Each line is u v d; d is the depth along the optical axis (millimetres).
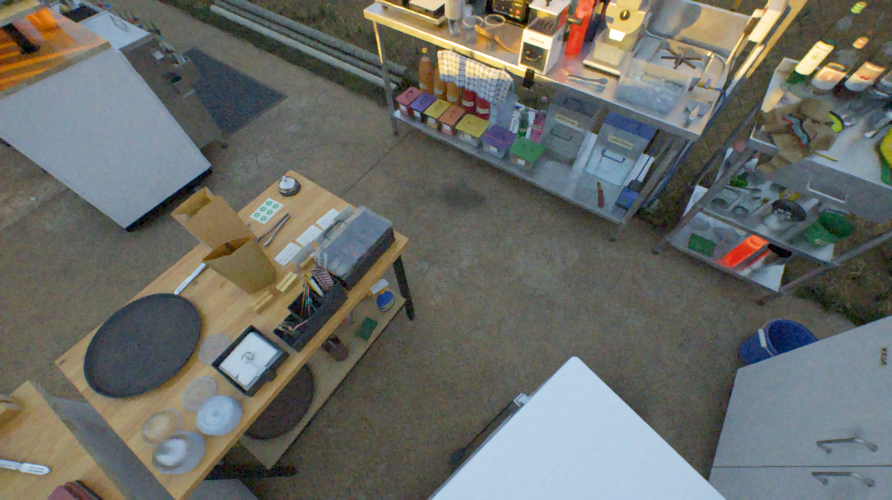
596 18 1901
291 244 1295
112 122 1847
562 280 2064
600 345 1868
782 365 1408
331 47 3175
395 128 2639
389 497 1534
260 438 1369
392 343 1879
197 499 1166
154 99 1950
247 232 1249
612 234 2156
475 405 1721
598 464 859
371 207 2346
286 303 1177
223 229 1162
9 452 959
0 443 971
